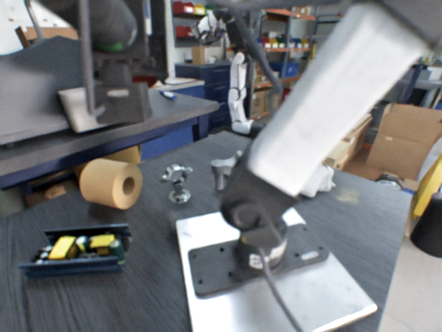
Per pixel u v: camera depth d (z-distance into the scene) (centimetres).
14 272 29.5
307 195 44.0
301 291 25.8
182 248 31.6
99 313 25.1
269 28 352.7
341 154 144.0
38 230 36.5
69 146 46.2
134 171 41.7
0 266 30.2
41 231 36.4
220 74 245.5
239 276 26.6
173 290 27.7
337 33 14.4
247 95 296.3
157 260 31.7
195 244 32.2
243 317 23.3
